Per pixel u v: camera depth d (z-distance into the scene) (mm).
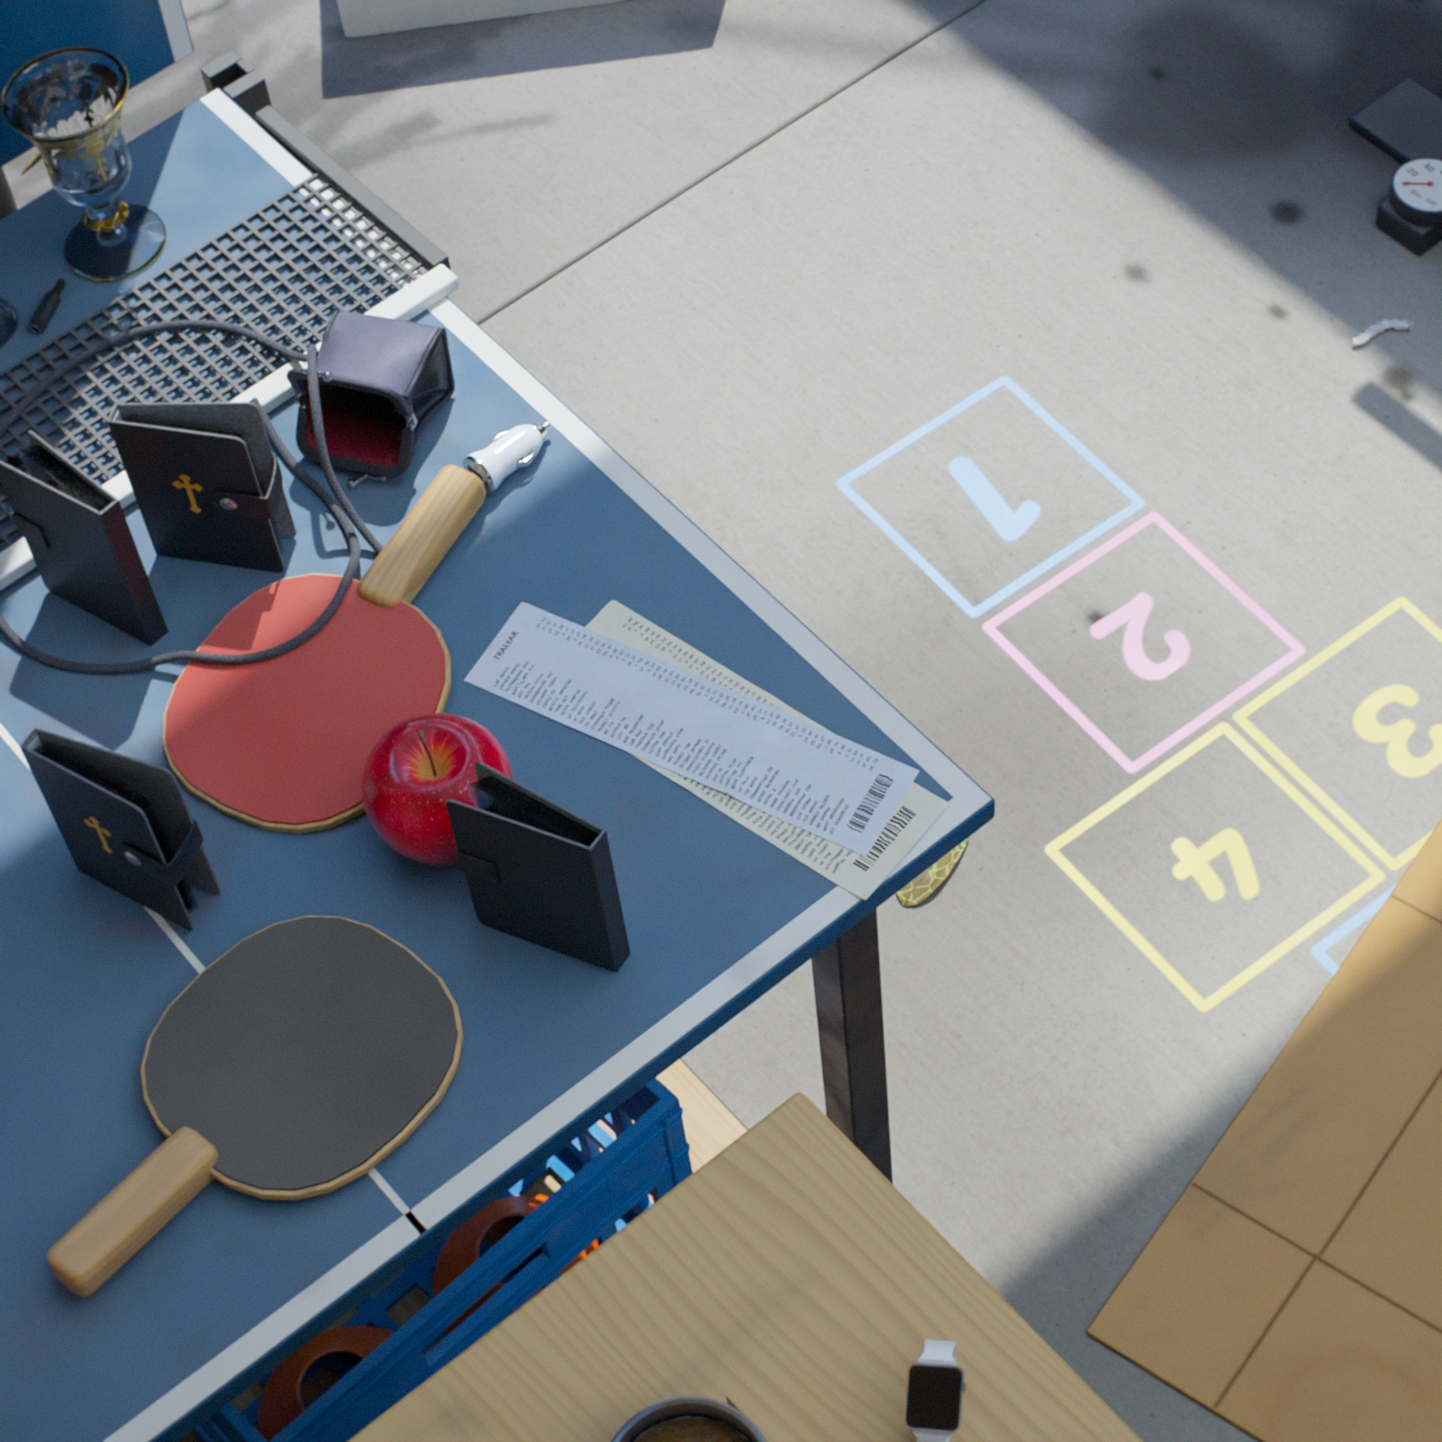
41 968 1553
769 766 1591
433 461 1730
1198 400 2701
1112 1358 2189
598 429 2731
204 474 1626
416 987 1521
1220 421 2685
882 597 2599
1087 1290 2221
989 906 2416
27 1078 1516
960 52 2980
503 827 1448
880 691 2543
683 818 1578
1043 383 2725
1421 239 2761
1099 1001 2359
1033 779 2482
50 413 1765
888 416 2715
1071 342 2750
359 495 1719
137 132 3001
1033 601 2585
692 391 2749
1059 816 2459
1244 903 2400
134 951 1555
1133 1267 2223
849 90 2959
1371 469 2642
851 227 2852
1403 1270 2205
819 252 2837
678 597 1661
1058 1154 2286
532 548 1688
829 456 2693
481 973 1533
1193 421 2687
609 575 1673
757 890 1550
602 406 2746
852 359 2757
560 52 3021
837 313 2791
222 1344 1426
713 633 1645
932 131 2919
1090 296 2781
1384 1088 2291
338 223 1845
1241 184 2850
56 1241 1463
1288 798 2453
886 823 1566
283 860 1581
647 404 2743
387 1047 1500
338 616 1651
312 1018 1512
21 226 1865
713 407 2736
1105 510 2636
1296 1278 2208
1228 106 2911
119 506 1577
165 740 1622
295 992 1521
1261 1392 2159
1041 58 2967
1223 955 2374
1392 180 2772
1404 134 2855
